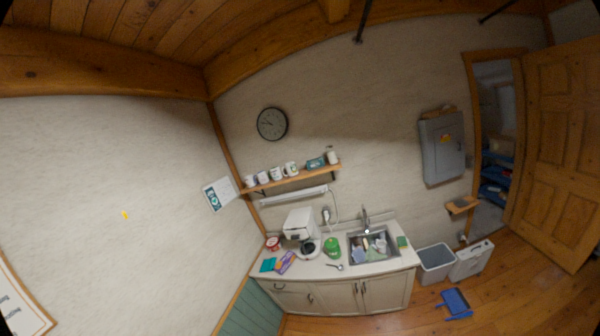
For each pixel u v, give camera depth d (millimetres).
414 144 869
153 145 584
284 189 1204
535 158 458
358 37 686
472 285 656
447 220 964
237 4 518
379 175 997
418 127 821
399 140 889
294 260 1010
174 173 688
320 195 1150
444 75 662
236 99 1044
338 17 632
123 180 405
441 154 753
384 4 559
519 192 665
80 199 215
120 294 239
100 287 184
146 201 495
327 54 814
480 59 521
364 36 720
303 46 800
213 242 815
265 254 1170
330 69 845
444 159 756
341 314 962
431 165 798
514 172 721
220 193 1002
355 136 952
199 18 494
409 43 660
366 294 794
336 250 875
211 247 786
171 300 422
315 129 997
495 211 1060
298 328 1014
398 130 870
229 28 673
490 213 1096
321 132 995
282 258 997
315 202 1180
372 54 751
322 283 826
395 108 831
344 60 806
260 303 954
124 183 408
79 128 226
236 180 1211
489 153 1110
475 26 439
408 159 911
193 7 411
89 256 192
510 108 818
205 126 1004
